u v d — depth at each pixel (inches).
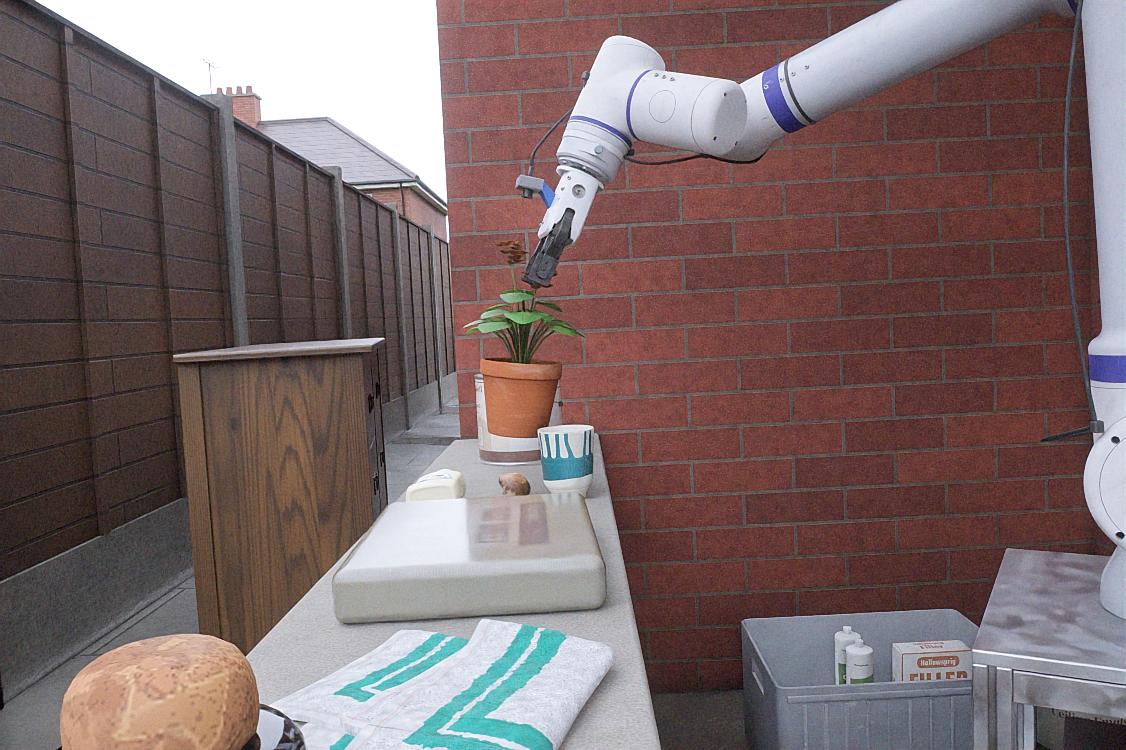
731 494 76.22
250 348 94.94
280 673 25.92
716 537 76.47
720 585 76.73
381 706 22.10
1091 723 47.56
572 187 48.83
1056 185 74.07
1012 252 74.49
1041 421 75.33
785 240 74.78
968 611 76.48
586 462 48.10
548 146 74.66
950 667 63.43
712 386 75.67
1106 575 41.30
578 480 47.94
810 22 73.61
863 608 76.63
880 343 75.18
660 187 74.70
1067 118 33.94
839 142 74.19
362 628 29.51
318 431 85.33
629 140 49.90
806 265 74.88
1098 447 33.45
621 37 49.30
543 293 75.44
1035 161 73.98
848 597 76.59
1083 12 34.59
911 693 55.30
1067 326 74.79
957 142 74.00
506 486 49.27
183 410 82.91
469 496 51.06
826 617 68.15
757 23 73.70
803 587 76.61
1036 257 74.48
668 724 71.43
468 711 21.28
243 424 84.12
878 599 76.56
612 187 74.77
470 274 75.45
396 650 26.39
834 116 74.06
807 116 48.40
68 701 4.46
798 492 76.10
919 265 74.70
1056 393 75.16
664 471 76.20
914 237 74.57
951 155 74.08
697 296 75.21
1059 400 75.19
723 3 73.65
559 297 75.43
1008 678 36.70
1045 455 75.51
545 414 51.07
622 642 27.08
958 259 74.61
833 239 74.70
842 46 45.79
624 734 21.09
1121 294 33.70
